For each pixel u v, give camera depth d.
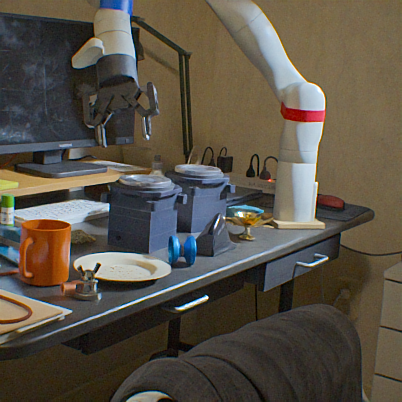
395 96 2.222
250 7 1.675
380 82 2.243
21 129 1.644
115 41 1.377
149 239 1.436
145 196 1.414
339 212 1.968
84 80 1.777
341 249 2.378
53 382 2.123
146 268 1.319
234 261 1.428
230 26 1.688
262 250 1.526
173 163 2.450
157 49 2.280
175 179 1.638
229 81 2.537
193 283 1.298
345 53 2.294
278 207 1.771
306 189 1.749
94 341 1.181
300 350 0.830
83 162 1.857
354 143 2.312
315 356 0.846
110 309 1.119
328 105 2.345
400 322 1.859
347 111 2.312
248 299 2.597
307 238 1.682
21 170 1.730
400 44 2.195
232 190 1.667
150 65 2.264
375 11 2.226
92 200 1.815
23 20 1.597
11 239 1.313
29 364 2.028
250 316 2.601
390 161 2.254
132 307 1.157
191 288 1.295
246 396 0.736
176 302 1.366
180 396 0.682
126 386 0.731
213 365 0.740
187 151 2.386
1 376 1.946
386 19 2.210
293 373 0.793
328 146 2.361
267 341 0.808
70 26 1.711
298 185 1.741
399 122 2.224
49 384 2.110
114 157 2.190
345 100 2.312
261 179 2.218
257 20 1.674
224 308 2.659
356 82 2.285
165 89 2.347
